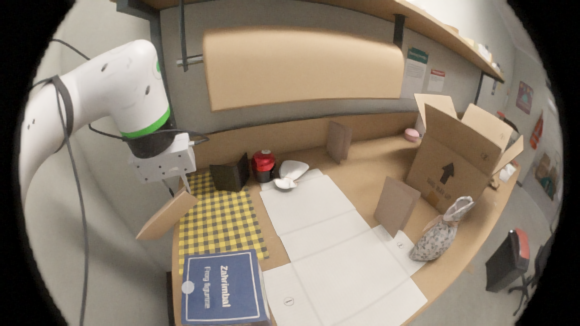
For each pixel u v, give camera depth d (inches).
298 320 12.49
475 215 20.37
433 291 13.17
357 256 17.41
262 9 19.61
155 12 12.66
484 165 14.07
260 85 15.20
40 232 6.15
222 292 10.35
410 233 19.34
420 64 32.81
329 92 17.70
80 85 5.41
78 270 11.92
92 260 16.11
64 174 13.90
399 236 19.01
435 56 32.86
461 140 15.87
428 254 15.09
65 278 8.29
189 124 25.26
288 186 24.19
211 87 13.84
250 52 13.54
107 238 22.19
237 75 14.09
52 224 9.36
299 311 13.14
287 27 14.70
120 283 21.05
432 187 22.28
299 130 31.30
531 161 61.48
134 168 12.15
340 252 17.87
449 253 16.32
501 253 33.87
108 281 17.99
